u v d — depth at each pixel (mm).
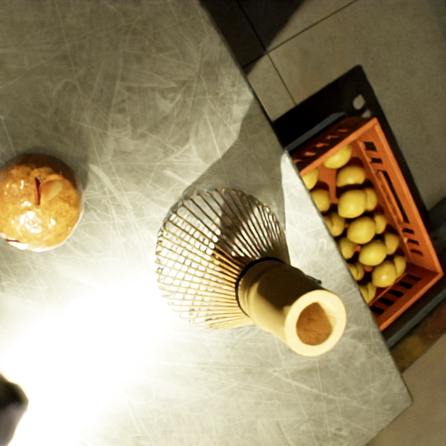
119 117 261
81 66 251
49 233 227
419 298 1131
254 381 310
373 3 1295
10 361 262
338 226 1103
